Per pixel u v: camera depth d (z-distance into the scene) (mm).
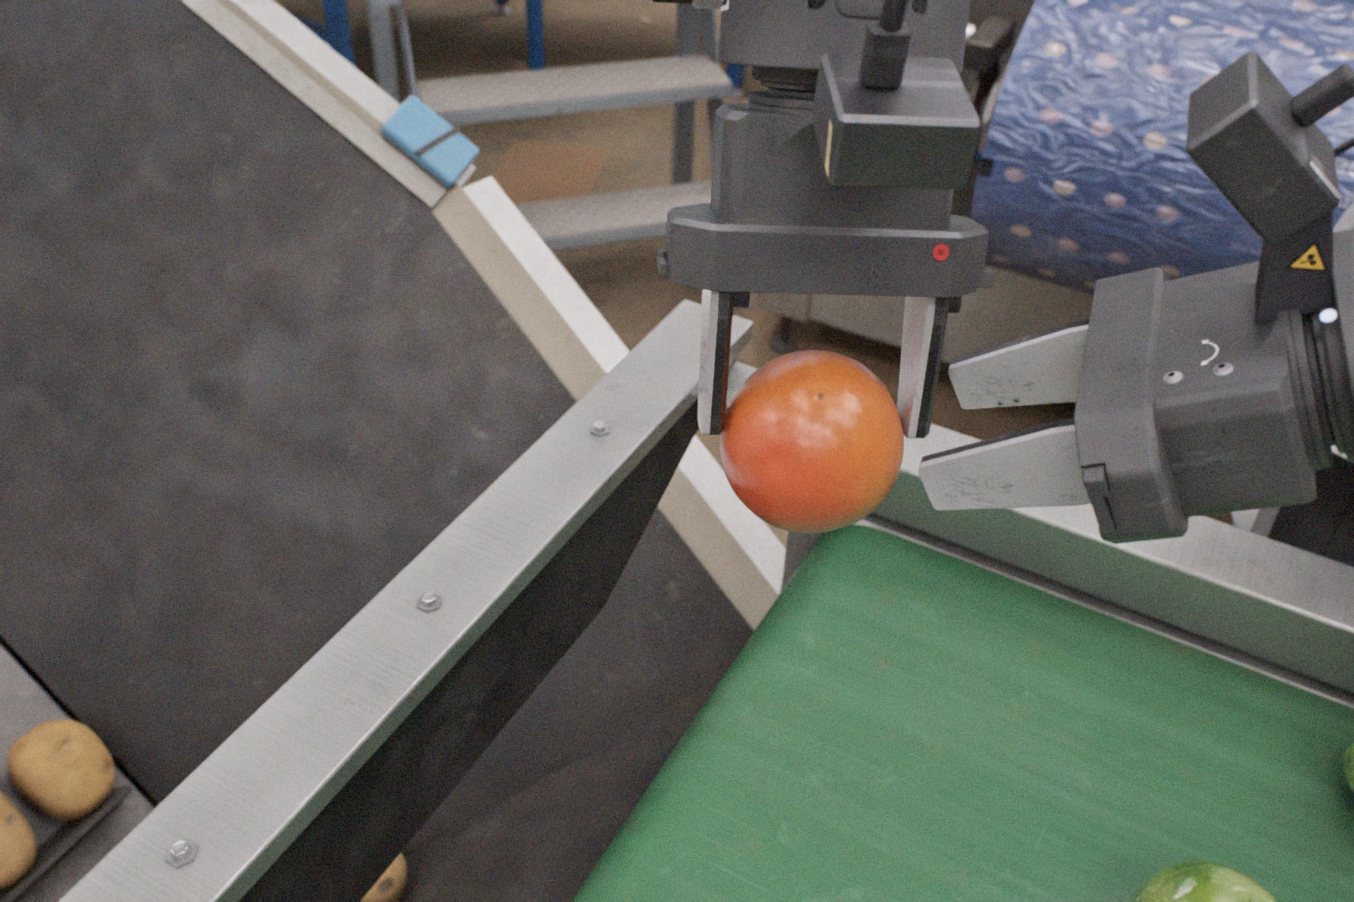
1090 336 429
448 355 1116
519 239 1160
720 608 1055
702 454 1099
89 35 1056
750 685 716
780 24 404
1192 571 725
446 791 692
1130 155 1462
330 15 2953
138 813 1056
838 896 607
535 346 1123
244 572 1070
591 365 1116
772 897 606
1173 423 385
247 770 552
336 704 582
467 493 1090
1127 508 390
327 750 561
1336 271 370
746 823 638
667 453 822
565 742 1069
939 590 774
